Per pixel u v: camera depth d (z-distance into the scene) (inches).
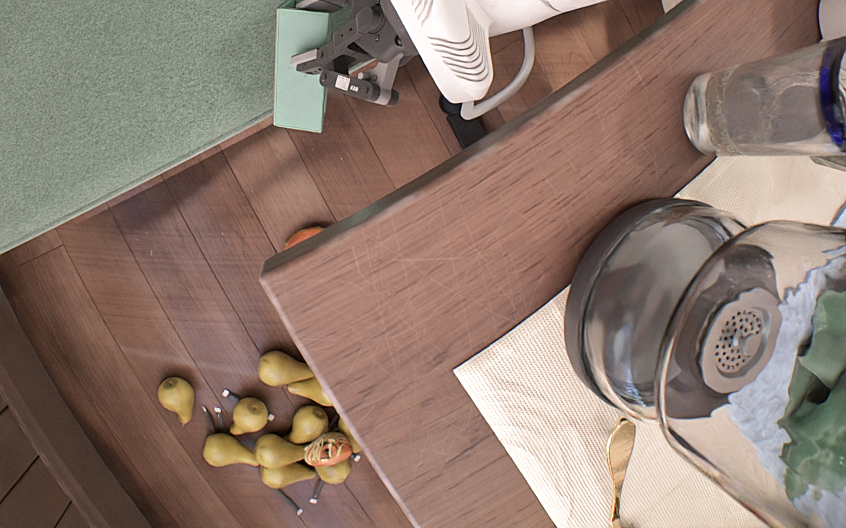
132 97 20.02
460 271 8.17
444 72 9.54
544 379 7.75
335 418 33.14
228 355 35.01
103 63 20.24
